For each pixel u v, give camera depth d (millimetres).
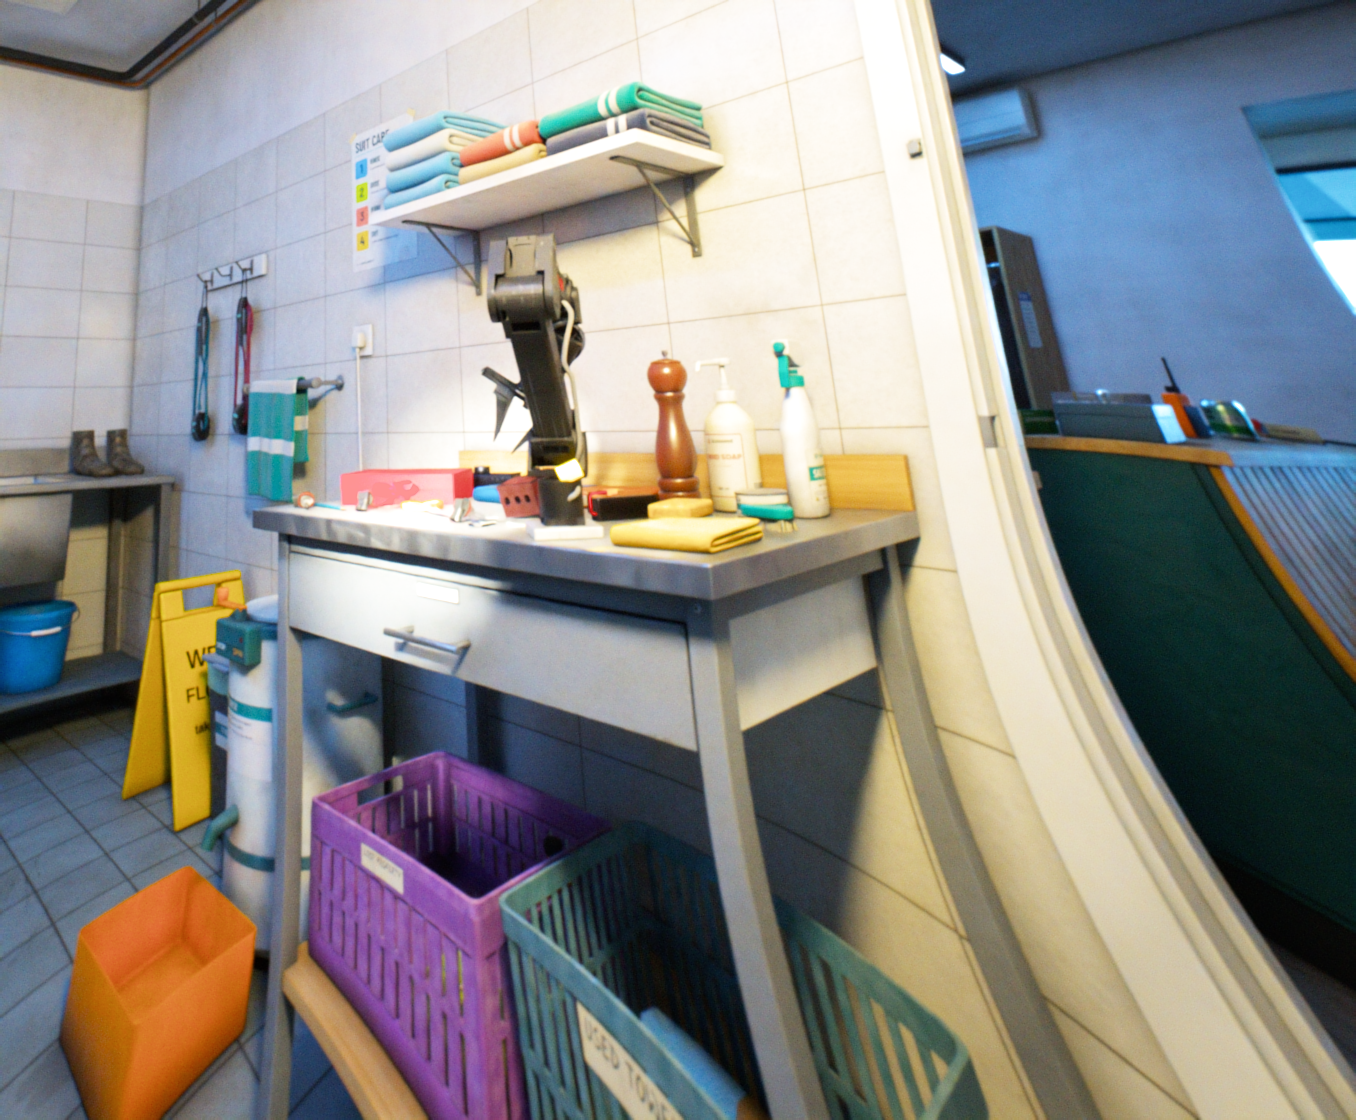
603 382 1727
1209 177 4430
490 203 1810
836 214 1409
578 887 1258
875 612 1221
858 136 1398
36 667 2768
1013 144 5040
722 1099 1147
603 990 1036
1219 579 2227
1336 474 2795
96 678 2871
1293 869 2211
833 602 1166
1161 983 1085
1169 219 4495
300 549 1574
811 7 1494
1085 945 1126
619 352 1707
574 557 1037
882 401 1310
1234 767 2234
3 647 2770
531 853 1508
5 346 3344
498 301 1060
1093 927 1120
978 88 5177
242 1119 1511
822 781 1305
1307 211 7477
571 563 1039
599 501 1280
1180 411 2731
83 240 3634
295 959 1451
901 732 1183
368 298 2395
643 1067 1000
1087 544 2365
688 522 1069
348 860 1412
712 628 928
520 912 1185
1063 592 1160
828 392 1377
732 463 1332
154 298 3572
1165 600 2275
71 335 3515
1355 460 2843
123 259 3726
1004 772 1157
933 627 1216
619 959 1270
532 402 1138
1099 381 4596
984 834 1173
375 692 1911
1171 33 4507
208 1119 1522
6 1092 1653
